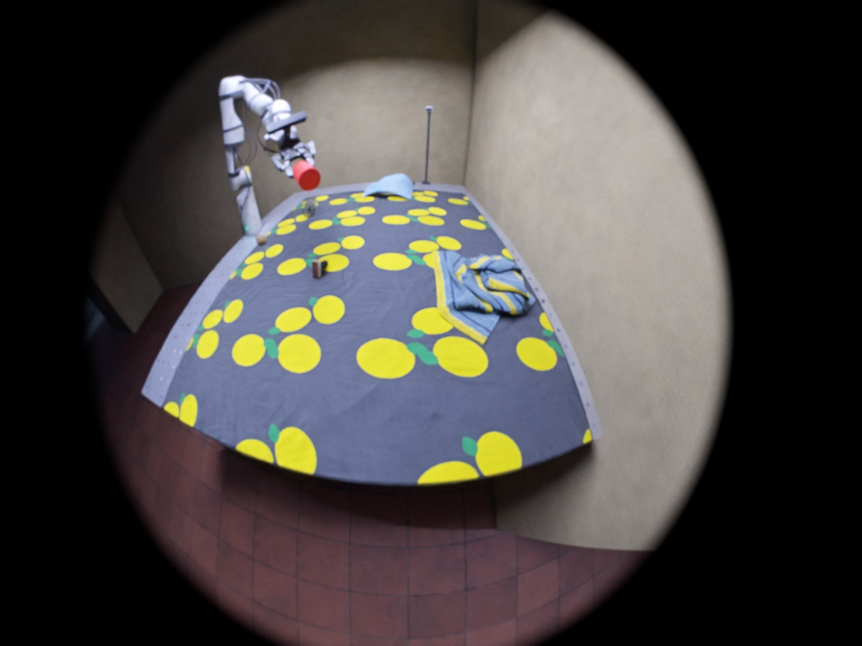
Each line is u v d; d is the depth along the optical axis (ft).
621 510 0.522
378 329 1.426
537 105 1.332
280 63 1.931
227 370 1.130
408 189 3.310
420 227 2.486
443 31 1.750
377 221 2.602
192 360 1.130
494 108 2.364
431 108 2.840
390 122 3.743
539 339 1.387
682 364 0.395
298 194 4.052
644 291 0.726
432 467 0.875
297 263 1.972
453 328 1.444
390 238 2.272
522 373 1.208
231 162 1.631
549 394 1.097
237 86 0.856
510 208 2.702
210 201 4.309
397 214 2.774
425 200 3.266
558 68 0.713
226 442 0.809
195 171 3.295
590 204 1.142
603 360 1.149
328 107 3.258
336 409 1.056
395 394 1.131
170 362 1.069
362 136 3.980
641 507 0.374
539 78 1.046
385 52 2.257
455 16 1.360
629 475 0.597
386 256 2.018
